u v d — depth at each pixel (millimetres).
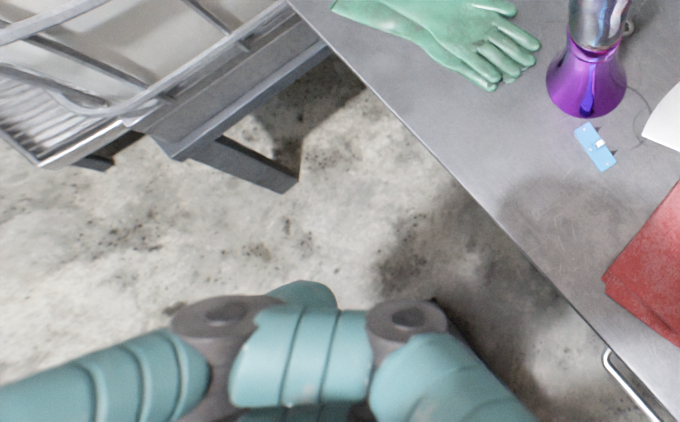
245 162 1349
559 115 761
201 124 1163
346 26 792
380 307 193
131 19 903
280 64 1203
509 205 716
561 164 738
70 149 1471
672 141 752
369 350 177
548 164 737
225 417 184
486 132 748
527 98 767
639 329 674
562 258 697
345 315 184
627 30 811
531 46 782
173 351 158
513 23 794
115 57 933
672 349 668
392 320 186
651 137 753
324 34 786
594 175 735
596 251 702
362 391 176
